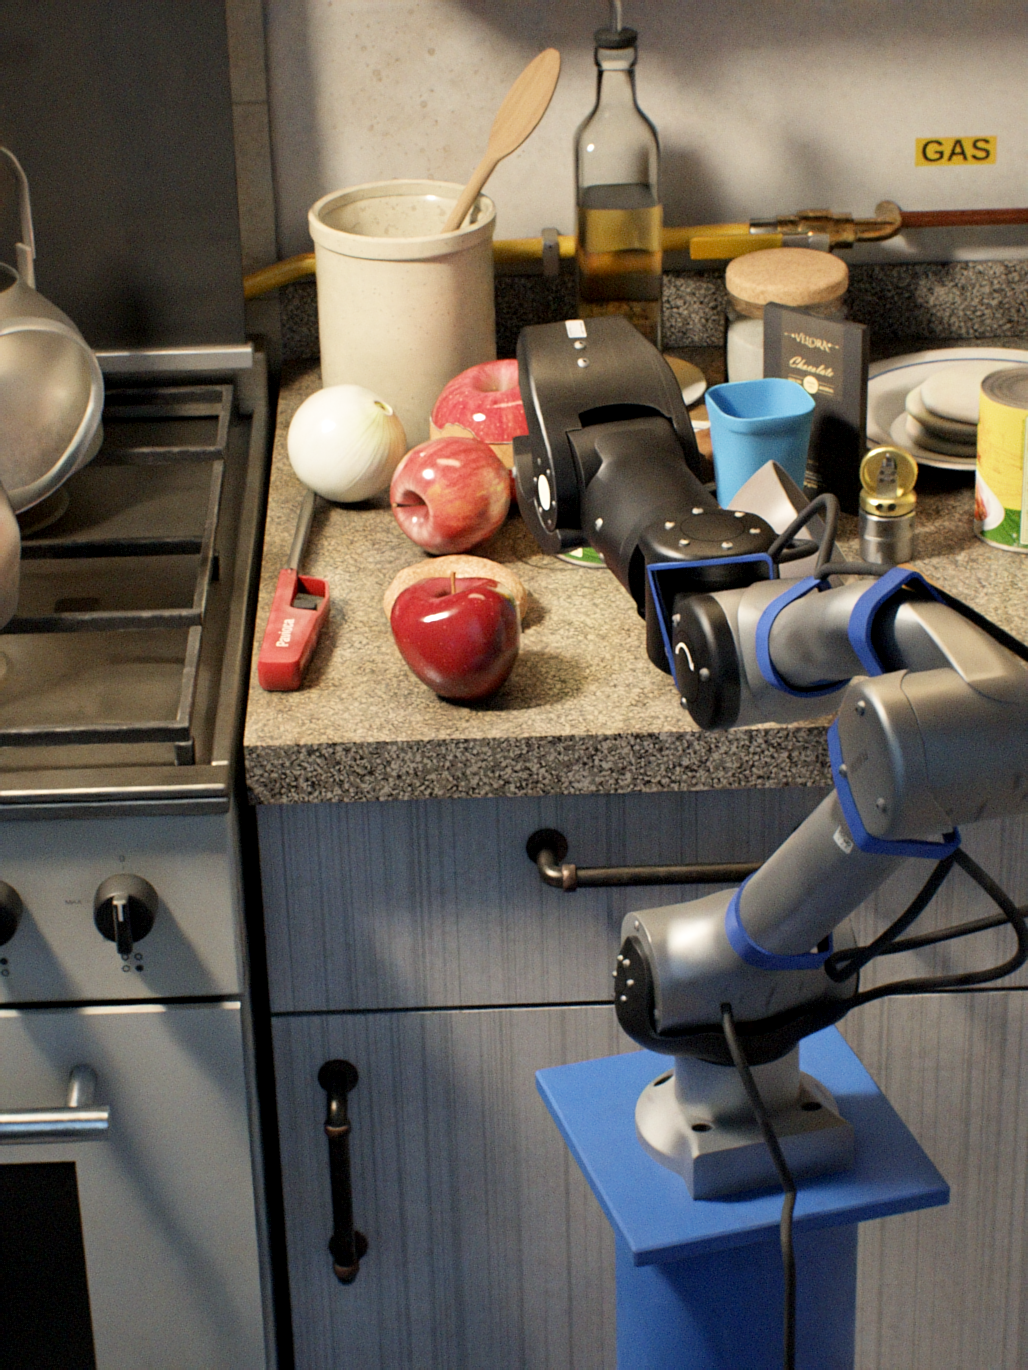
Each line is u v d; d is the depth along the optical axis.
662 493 1.670
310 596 2.114
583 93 2.399
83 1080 1.978
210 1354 2.094
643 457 1.710
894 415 2.338
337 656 2.036
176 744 1.931
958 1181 2.115
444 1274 2.138
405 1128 2.085
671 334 2.479
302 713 1.970
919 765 1.326
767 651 1.503
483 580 1.974
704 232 2.405
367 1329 2.157
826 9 2.375
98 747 1.970
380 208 2.345
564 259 2.457
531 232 2.447
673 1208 1.672
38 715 2.009
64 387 2.204
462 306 2.272
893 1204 1.678
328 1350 2.164
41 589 2.169
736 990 1.646
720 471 2.138
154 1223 2.047
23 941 1.959
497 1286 2.144
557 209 2.439
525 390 1.767
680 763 1.948
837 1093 1.760
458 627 1.938
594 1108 1.753
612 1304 2.152
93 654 2.081
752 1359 1.725
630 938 1.669
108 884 1.931
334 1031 2.051
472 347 2.292
